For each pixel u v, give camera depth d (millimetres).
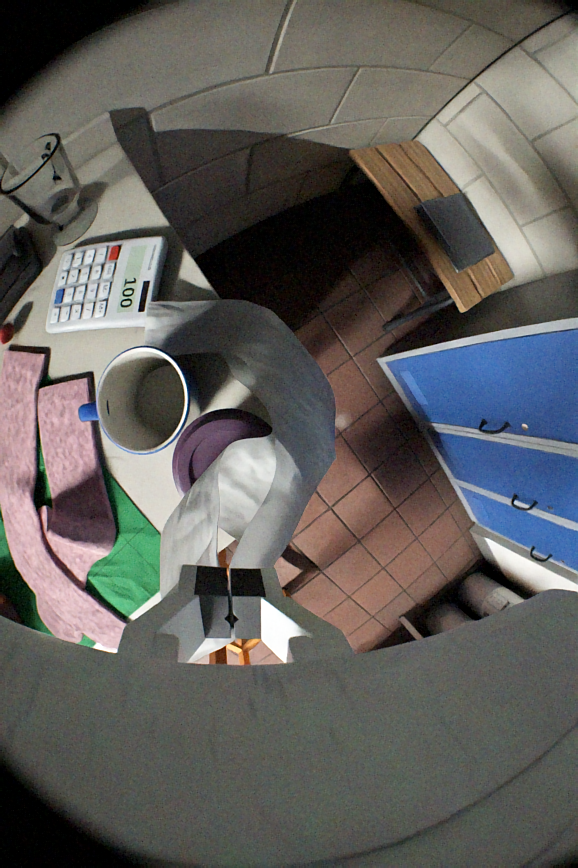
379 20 123
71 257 185
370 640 1301
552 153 396
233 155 394
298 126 398
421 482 1277
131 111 141
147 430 247
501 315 640
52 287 191
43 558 204
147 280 226
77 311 201
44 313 193
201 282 264
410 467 1247
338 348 1083
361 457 1164
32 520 199
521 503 903
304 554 1130
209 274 881
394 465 1219
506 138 450
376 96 370
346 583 1208
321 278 1026
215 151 351
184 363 271
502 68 253
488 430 756
